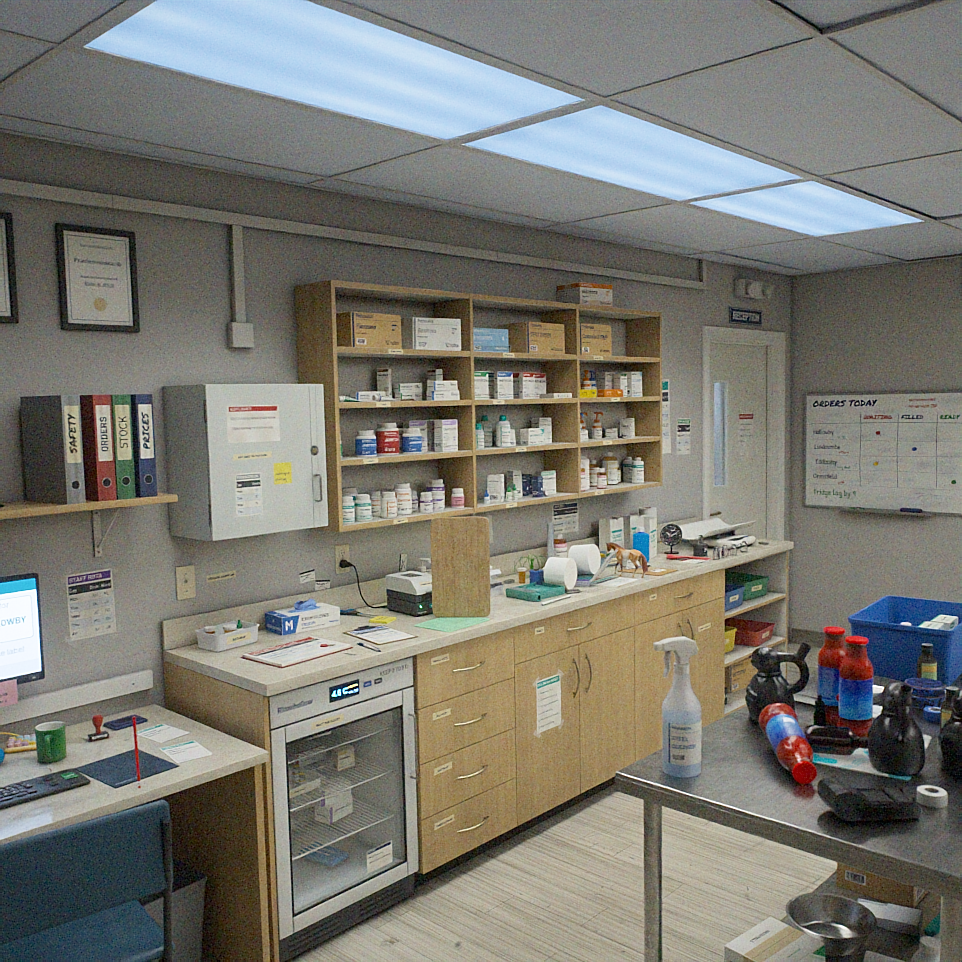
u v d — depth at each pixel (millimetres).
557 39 2159
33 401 2756
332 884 3025
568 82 2453
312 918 2962
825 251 5496
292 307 3517
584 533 4884
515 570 4466
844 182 3703
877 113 2780
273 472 3162
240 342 3324
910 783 2002
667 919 3139
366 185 3540
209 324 3272
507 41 2165
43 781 2490
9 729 2845
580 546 4189
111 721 2964
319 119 2726
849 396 6236
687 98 2607
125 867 2086
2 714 2800
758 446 6378
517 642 3602
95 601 3021
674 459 5479
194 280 3223
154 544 3160
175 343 3183
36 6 1919
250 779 2748
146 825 2111
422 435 3894
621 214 4194
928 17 2078
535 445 4260
